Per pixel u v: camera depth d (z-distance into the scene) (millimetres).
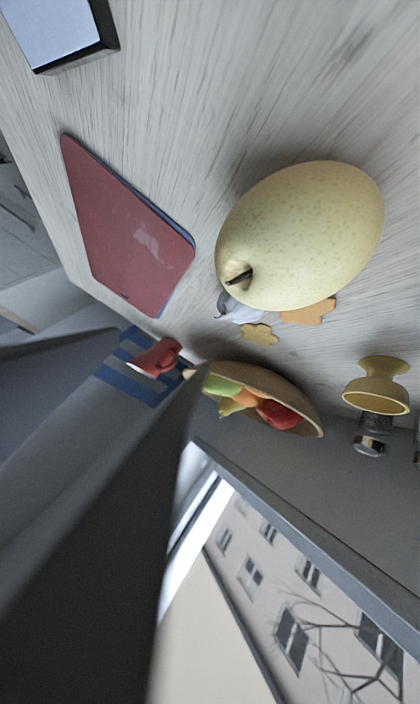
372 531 227
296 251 71
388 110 73
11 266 694
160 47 86
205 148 109
